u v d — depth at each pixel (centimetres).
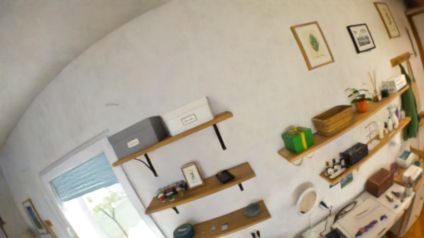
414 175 74.4
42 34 48.3
